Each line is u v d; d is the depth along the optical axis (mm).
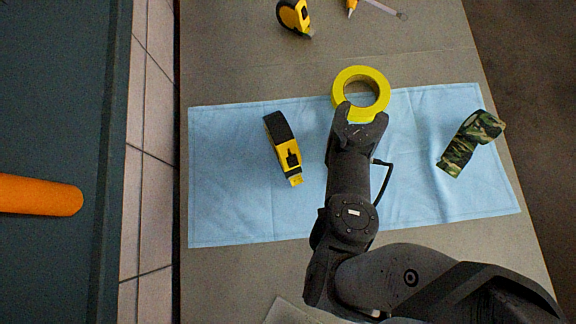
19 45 210
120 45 328
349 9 570
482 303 88
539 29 1617
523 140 1442
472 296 92
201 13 586
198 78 547
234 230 471
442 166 499
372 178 494
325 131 508
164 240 448
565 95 1508
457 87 541
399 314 91
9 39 203
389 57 559
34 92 219
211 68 552
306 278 268
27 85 214
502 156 506
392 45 566
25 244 199
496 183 492
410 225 473
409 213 479
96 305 252
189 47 565
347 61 556
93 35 299
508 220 476
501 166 500
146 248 390
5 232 186
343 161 355
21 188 178
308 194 487
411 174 496
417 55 560
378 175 496
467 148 507
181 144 512
